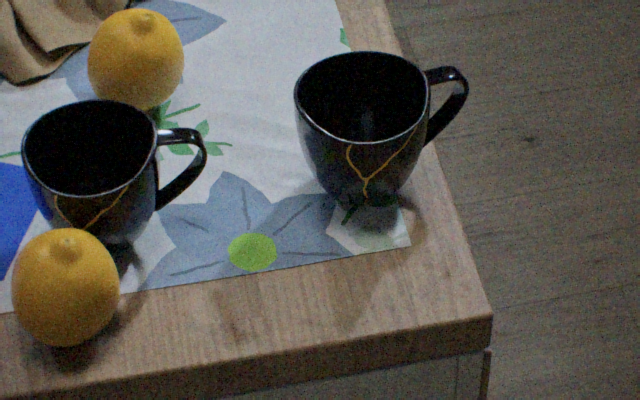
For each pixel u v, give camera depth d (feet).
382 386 2.982
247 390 2.916
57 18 3.430
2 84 3.319
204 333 2.861
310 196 3.082
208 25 3.432
